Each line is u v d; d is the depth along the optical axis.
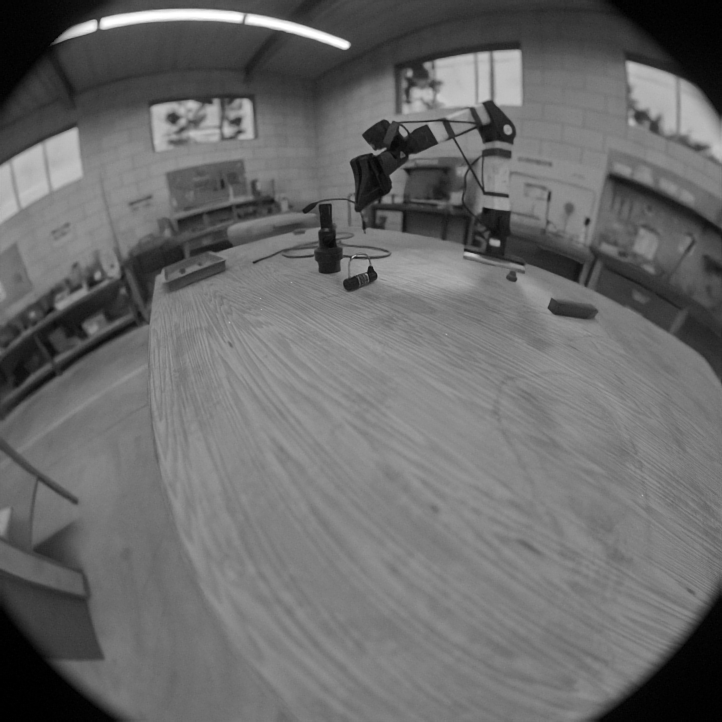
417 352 0.247
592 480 0.109
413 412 0.184
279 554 0.100
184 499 0.118
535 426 0.160
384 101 1.867
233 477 0.138
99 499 0.603
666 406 0.135
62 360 1.347
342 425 0.176
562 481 0.117
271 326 0.300
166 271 0.617
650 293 0.737
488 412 0.178
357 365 0.232
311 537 0.110
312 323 0.301
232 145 2.211
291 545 0.105
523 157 1.331
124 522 0.568
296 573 0.092
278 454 0.155
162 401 0.191
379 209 2.229
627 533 0.065
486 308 0.334
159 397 0.195
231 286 0.449
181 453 0.148
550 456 0.135
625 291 0.896
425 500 0.126
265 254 0.678
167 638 0.255
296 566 0.095
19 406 0.875
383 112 1.983
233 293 0.413
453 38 0.842
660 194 0.508
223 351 0.258
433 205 1.934
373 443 0.163
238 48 1.019
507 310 0.331
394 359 0.238
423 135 0.364
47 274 1.146
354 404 0.193
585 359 0.226
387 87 1.705
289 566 0.095
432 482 0.136
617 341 0.260
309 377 0.220
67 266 1.354
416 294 0.371
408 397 0.197
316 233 0.971
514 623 0.054
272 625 0.065
